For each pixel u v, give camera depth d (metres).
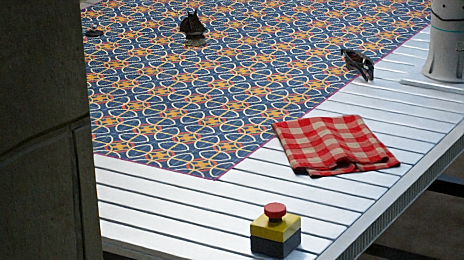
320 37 3.186
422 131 2.616
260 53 3.073
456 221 4.129
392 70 2.962
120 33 3.220
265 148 2.547
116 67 2.982
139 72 2.950
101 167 2.454
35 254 1.244
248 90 2.838
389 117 2.688
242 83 2.880
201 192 2.356
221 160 2.479
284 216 2.133
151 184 2.379
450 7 2.784
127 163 2.469
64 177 1.259
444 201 4.268
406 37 3.184
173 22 3.304
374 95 2.809
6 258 1.205
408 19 3.323
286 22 3.302
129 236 2.183
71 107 1.246
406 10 3.397
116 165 2.461
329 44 3.135
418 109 2.730
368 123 2.657
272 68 2.973
